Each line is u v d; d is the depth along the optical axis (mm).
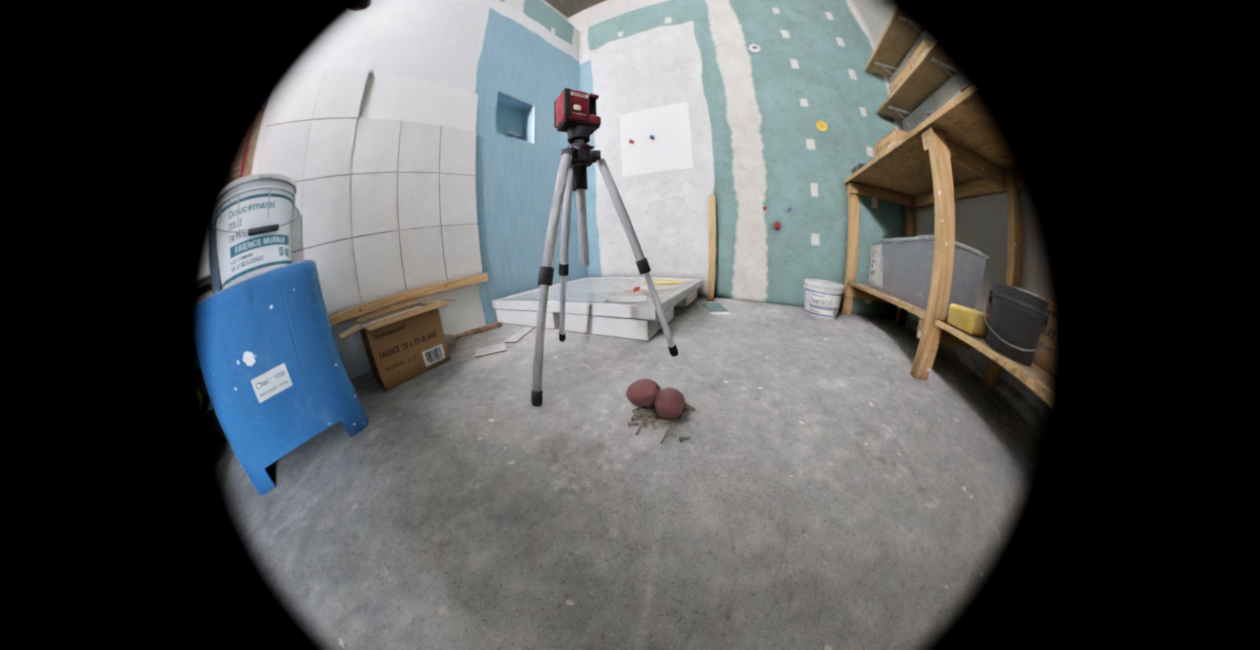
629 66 1160
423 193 740
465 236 984
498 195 1099
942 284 337
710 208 1341
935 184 265
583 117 473
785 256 1266
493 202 1084
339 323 539
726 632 125
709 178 1304
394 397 531
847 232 1029
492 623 130
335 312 515
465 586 162
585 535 250
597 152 522
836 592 123
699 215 1419
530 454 385
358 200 500
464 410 499
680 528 254
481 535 232
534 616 148
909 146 329
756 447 370
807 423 402
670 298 955
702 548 224
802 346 759
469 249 1019
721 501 284
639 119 1322
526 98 1028
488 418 476
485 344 925
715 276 1509
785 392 513
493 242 1145
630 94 1262
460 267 995
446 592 147
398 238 698
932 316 381
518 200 1224
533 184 1290
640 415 477
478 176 962
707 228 1427
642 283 1504
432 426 434
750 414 456
